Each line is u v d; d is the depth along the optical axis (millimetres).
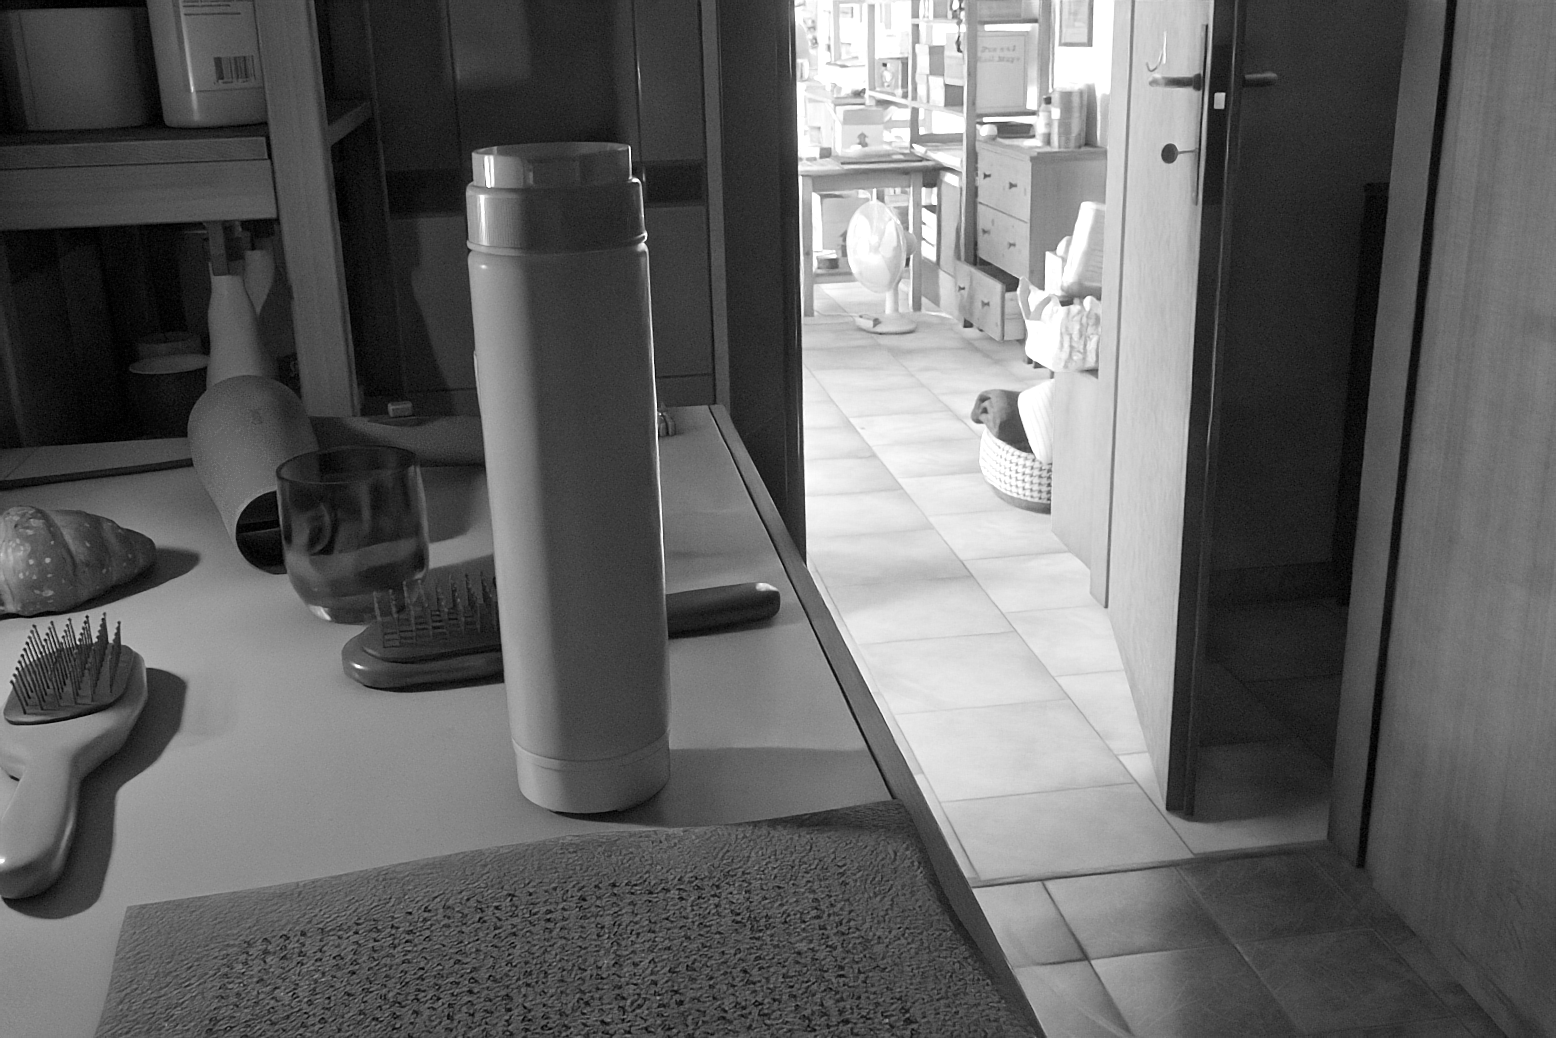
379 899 591
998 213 5621
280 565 953
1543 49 1712
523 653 636
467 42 1713
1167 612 2434
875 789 673
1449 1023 1944
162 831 654
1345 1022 1952
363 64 1651
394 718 753
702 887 595
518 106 1742
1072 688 2907
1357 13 2934
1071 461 3560
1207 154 2129
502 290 586
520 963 551
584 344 590
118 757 721
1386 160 3032
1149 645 2626
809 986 534
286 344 1498
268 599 910
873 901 581
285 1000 534
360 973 548
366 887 599
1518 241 1780
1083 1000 2007
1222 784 2543
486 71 1726
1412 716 2085
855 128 6562
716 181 1809
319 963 554
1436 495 1990
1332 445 3204
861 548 3672
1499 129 1804
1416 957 2079
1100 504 3248
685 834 631
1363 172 3032
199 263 1741
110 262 1673
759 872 603
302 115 1220
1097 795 2518
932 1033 507
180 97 1287
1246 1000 1999
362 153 1678
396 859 628
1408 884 2124
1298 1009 1979
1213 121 2115
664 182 1793
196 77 1281
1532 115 1739
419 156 1743
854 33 9231
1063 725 2760
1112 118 3024
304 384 1284
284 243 1250
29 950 573
